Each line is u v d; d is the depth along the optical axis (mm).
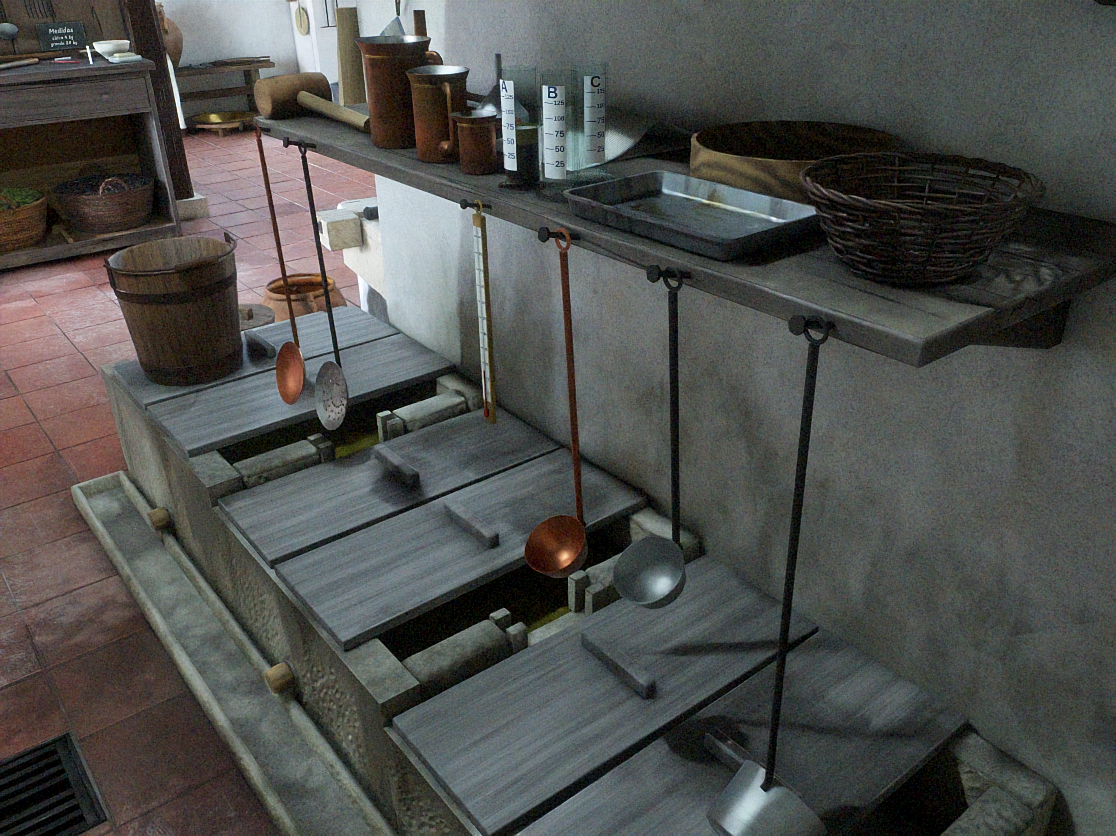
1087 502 1195
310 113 1803
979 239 844
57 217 4739
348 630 1562
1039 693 1336
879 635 1541
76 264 4405
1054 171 1107
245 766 1674
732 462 1701
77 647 2037
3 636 2074
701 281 964
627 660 1515
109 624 2099
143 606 2088
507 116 1202
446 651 1544
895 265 874
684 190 1186
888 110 1251
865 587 1537
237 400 2222
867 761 1362
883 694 1479
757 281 917
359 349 2477
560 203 1187
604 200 1166
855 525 1514
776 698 1034
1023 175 908
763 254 990
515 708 1468
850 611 1580
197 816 1642
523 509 1876
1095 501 1187
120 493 2567
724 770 1352
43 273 4295
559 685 1510
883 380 1387
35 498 2581
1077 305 1132
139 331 2231
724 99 1464
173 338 2225
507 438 2136
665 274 949
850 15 1253
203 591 2122
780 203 1078
